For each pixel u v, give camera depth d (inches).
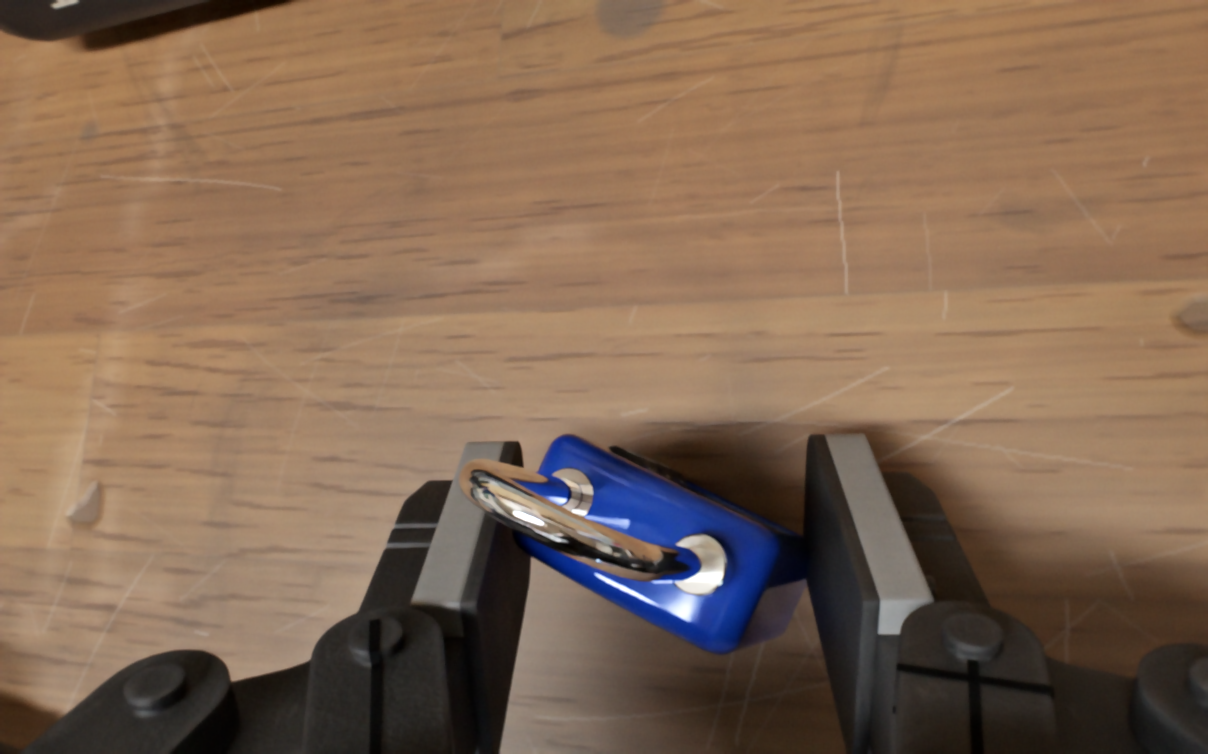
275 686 3.76
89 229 7.98
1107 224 5.42
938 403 5.54
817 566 4.92
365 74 7.33
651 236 6.32
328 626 6.57
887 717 3.72
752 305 6.01
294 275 7.21
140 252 7.75
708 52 6.43
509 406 6.43
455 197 6.87
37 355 7.91
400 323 6.83
